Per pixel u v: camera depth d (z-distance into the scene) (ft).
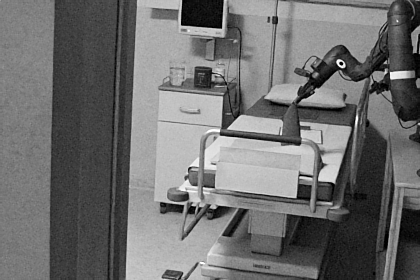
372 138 19.046
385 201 15.634
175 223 18.187
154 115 20.006
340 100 16.927
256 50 19.177
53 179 5.072
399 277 13.701
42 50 4.938
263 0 18.905
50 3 4.867
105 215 5.584
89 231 5.303
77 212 5.085
